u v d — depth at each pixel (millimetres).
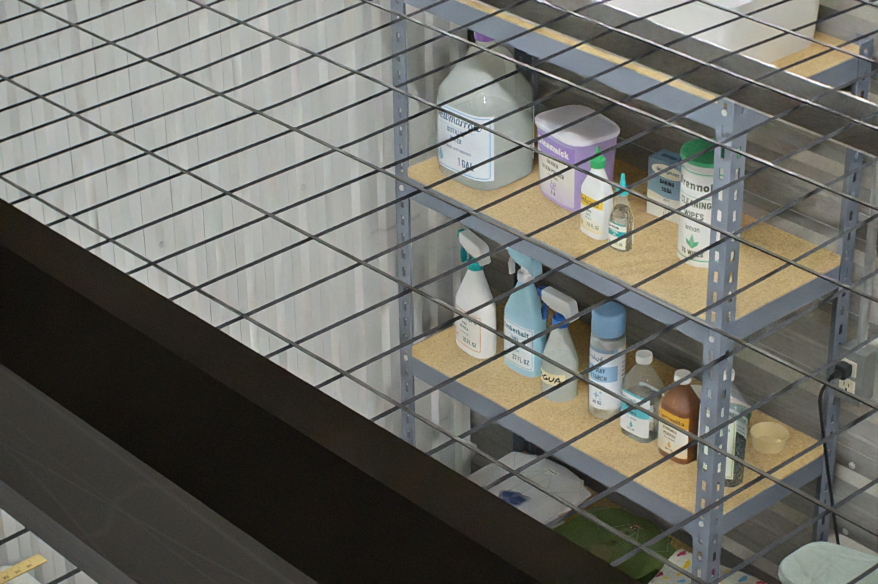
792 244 3858
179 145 3998
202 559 290
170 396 307
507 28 3748
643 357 3959
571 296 4459
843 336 3881
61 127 3786
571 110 4013
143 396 308
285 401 305
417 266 4554
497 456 4856
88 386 313
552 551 276
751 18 1829
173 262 4080
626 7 3559
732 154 3447
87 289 331
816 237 3903
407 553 274
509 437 4797
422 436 4770
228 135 4076
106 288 335
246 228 4188
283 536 282
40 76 3730
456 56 4405
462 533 273
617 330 4007
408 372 4340
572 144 3899
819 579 3762
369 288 4477
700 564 3863
